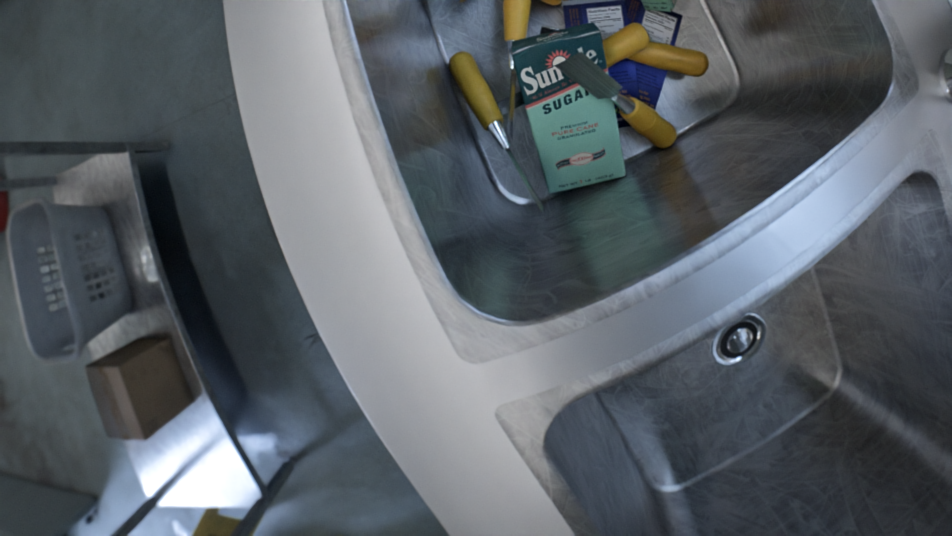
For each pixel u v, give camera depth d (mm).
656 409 327
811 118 273
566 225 315
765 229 192
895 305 238
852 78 264
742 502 222
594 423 260
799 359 337
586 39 356
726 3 439
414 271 184
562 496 134
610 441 267
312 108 209
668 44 432
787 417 307
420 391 160
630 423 321
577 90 362
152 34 1109
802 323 355
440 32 468
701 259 187
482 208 327
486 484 137
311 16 226
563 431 189
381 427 149
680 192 278
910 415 198
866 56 253
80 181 744
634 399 334
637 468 287
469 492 134
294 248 184
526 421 155
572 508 130
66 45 1073
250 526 398
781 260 185
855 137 206
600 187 384
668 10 445
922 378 192
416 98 294
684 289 182
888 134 206
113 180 763
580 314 178
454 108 407
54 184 719
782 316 361
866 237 281
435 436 149
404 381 162
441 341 172
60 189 723
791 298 368
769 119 330
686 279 184
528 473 141
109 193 748
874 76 239
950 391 158
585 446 203
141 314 641
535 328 176
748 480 248
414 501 655
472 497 133
